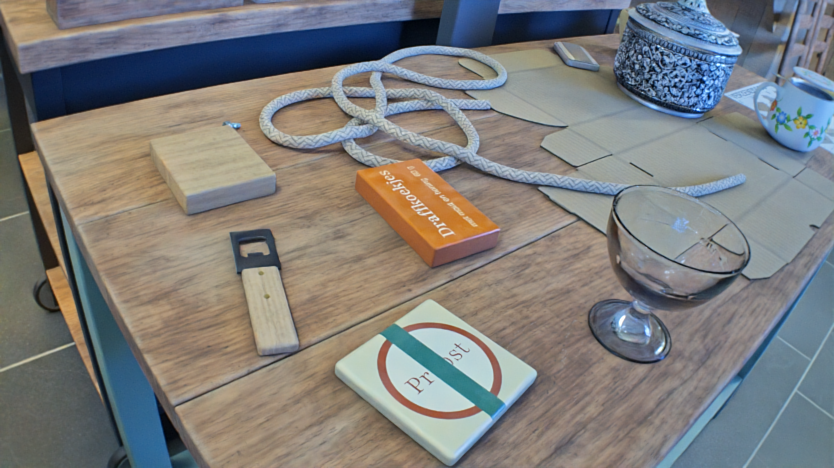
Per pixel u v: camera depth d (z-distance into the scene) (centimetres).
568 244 51.7
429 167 56.9
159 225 44.3
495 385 35.8
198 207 46.1
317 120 62.8
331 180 53.6
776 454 134.7
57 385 117.1
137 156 51.6
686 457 131.2
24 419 108.3
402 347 37.1
